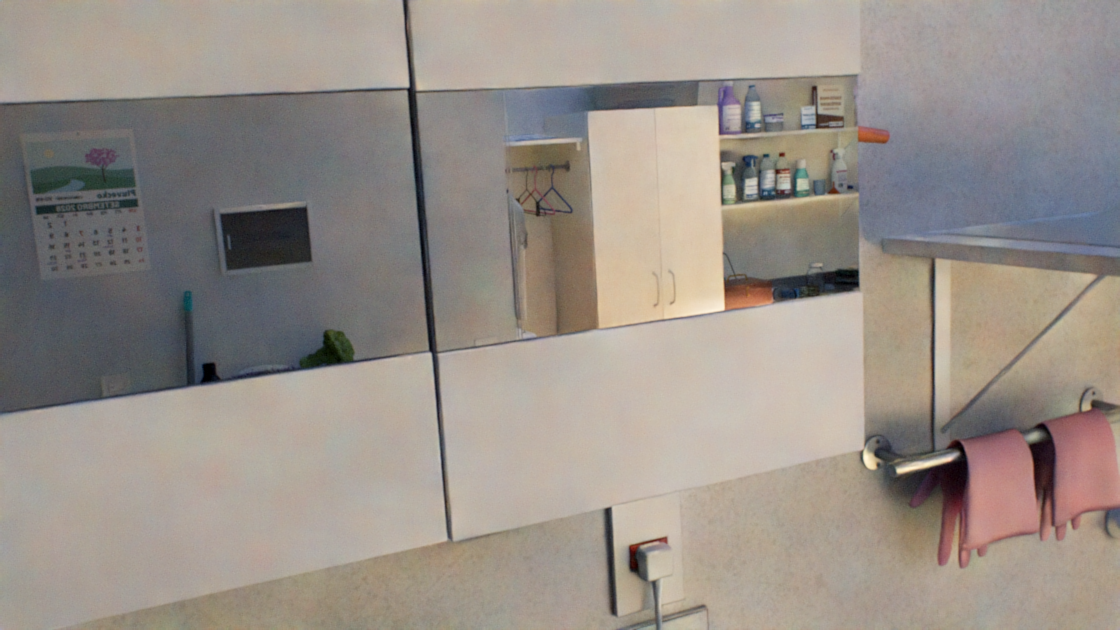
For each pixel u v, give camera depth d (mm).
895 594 1250
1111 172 1312
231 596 910
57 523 582
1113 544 1410
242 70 592
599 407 720
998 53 1205
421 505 673
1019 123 1234
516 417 694
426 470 671
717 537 1126
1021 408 1299
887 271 1178
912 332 1206
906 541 1246
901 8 1137
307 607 941
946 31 1168
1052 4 1231
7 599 576
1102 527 1396
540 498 710
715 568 1130
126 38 564
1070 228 1120
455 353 669
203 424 608
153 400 595
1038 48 1231
